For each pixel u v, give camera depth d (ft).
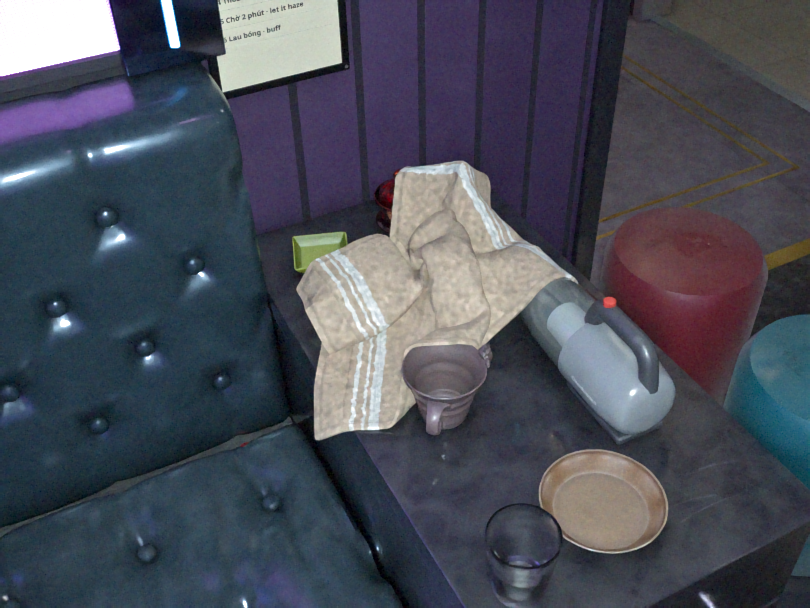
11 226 3.736
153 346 4.408
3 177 3.646
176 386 4.540
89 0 3.875
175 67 4.093
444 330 3.947
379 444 3.848
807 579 4.346
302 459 4.617
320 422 4.001
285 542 4.240
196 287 4.326
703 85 10.301
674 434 3.857
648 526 3.491
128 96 3.919
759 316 7.411
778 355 3.921
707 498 3.609
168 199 3.999
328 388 4.079
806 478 3.799
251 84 4.400
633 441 3.833
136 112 3.852
